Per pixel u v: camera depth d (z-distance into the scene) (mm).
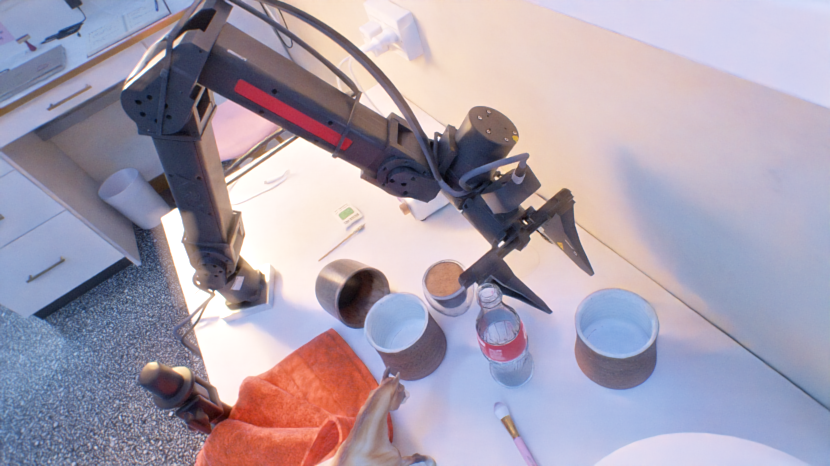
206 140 528
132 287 2057
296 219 857
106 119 2166
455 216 754
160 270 2076
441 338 598
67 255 1934
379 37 764
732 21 127
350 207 828
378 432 440
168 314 1893
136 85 432
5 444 1713
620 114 469
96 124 2157
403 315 628
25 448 1676
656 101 419
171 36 398
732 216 424
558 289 623
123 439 1585
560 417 525
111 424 1637
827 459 439
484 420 546
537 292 629
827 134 311
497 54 598
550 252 662
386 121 533
